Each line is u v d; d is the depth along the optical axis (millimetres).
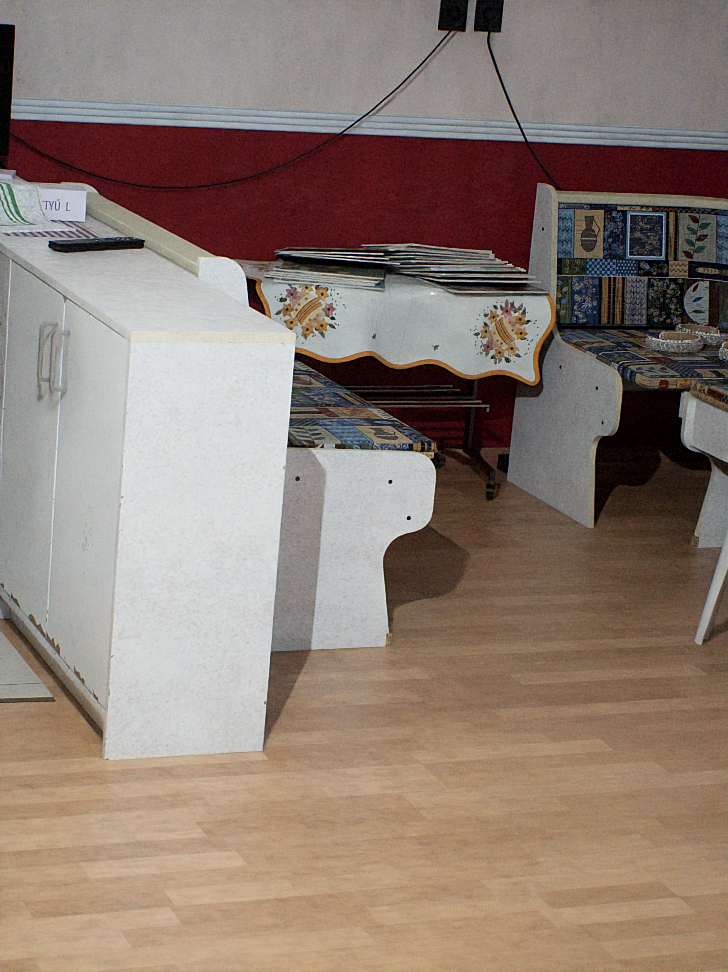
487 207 6730
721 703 5011
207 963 3616
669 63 6829
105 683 4384
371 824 4205
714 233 6673
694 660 5282
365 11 6444
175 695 4412
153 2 6218
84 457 4484
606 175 6845
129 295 4543
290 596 5072
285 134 6448
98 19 6175
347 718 4725
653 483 6867
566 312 6541
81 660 4525
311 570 5075
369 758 4520
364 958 3680
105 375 4352
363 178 6566
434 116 6598
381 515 5104
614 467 7019
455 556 5937
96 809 4164
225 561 4380
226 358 4279
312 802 4281
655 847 4214
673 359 6263
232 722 4470
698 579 5923
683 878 4090
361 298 6183
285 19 6365
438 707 4834
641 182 6894
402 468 5094
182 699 4419
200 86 6324
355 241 6605
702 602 5730
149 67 6259
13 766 4325
